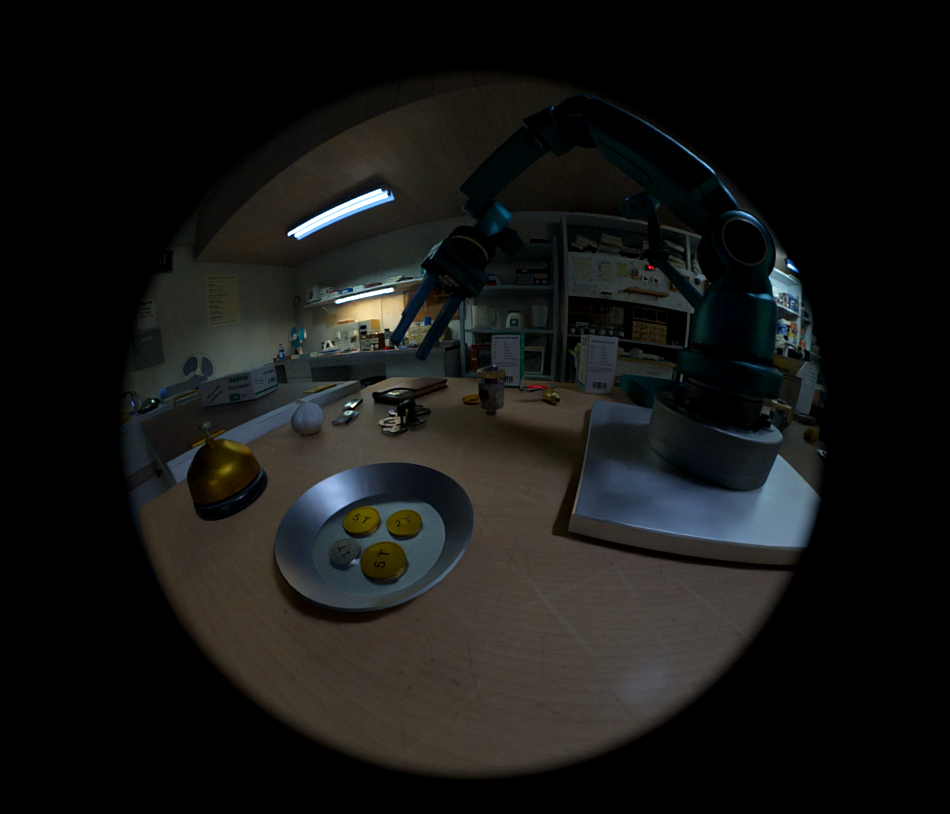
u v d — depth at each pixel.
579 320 2.091
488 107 0.568
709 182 0.079
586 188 1.253
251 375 0.424
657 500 0.132
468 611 0.095
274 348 2.591
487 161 0.197
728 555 0.084
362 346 2.160
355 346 2.569
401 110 0.545
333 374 2.634
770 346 0.097
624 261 1.584
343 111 0.526
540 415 0.347
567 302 1.861
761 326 0.096
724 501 0.114
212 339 1.671
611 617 0.082
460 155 0.994
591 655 0.067
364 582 0.103
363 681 0.058
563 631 0.081
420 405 0.398
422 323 2.485
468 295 0.306
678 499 0.128
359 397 0.473
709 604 0.068
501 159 0.193
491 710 0.051
